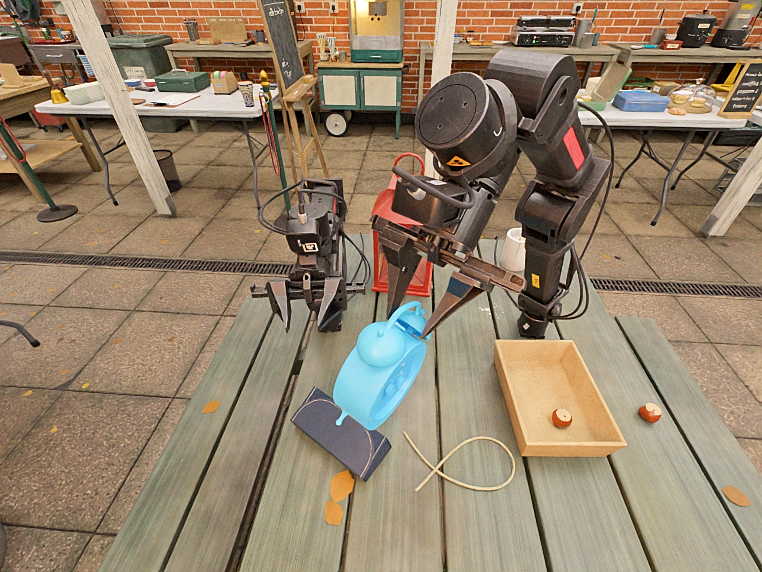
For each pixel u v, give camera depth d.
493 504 0.556
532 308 0.740
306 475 0.589
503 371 0.681
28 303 1.996
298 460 0.607
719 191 3.020
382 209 0.800
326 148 3.835
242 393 1.049
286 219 2.627
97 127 4.396
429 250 0.343
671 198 2.944
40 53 3.775
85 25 1.921
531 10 3.660
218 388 1.062
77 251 2.379
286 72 2.336
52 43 3.756
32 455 1.356
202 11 3.878
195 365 1.672
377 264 0.885
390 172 3.352
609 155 3.672
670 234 2.528
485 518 0.542
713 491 0.846
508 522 0.538
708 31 3.370
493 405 0.686
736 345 1.760
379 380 0.325
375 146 3.877
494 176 0.324
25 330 1.698
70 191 3.060
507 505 0.555
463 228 0.330
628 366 0.754
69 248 2.405
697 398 1.034
